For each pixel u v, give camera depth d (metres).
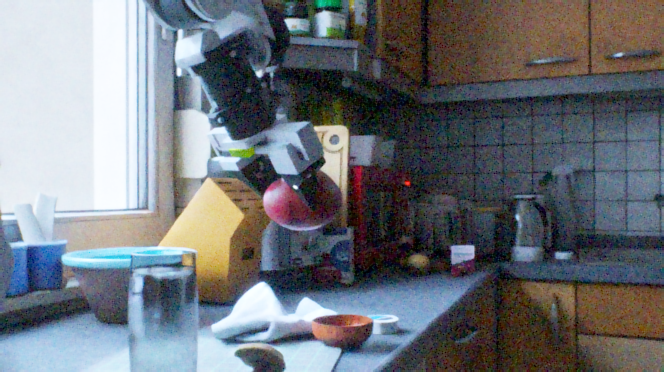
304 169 0.637
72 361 0.739
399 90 1.844
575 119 2.218
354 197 1.468
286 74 1.854
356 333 0.775
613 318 1.647
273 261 1.251
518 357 1.736
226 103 0.647
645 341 1.619
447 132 2.386
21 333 0.890
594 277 1.647
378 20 1.660
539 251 1.776
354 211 1.468
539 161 2.263
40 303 0.983
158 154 1.381
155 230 1.366
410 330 0.896
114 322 0.953
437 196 2.013
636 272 1.610
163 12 0.621
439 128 2.396
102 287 0.929
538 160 2.264
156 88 1.377
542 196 2.021
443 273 1.525
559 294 1.697
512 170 2.297
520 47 1.982
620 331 1.641
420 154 2.425
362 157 1.676
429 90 2.093
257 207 1.145
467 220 1.942
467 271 1.527
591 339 1.666
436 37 2.081
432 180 2.406
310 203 0.683
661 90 1.932
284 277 1.261
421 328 0.909
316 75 1.891
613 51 1.882
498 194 2.315
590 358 1.667
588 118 2.202
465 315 1.317
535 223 2.005
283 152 0.628
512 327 1.742
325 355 0.750
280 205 0.704
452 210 1.999
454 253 1.528
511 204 1.915
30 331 0.903
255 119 0.657
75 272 0.951
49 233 1.052
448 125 2.384
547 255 1.944
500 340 1.754
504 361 1.749
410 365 0.813
